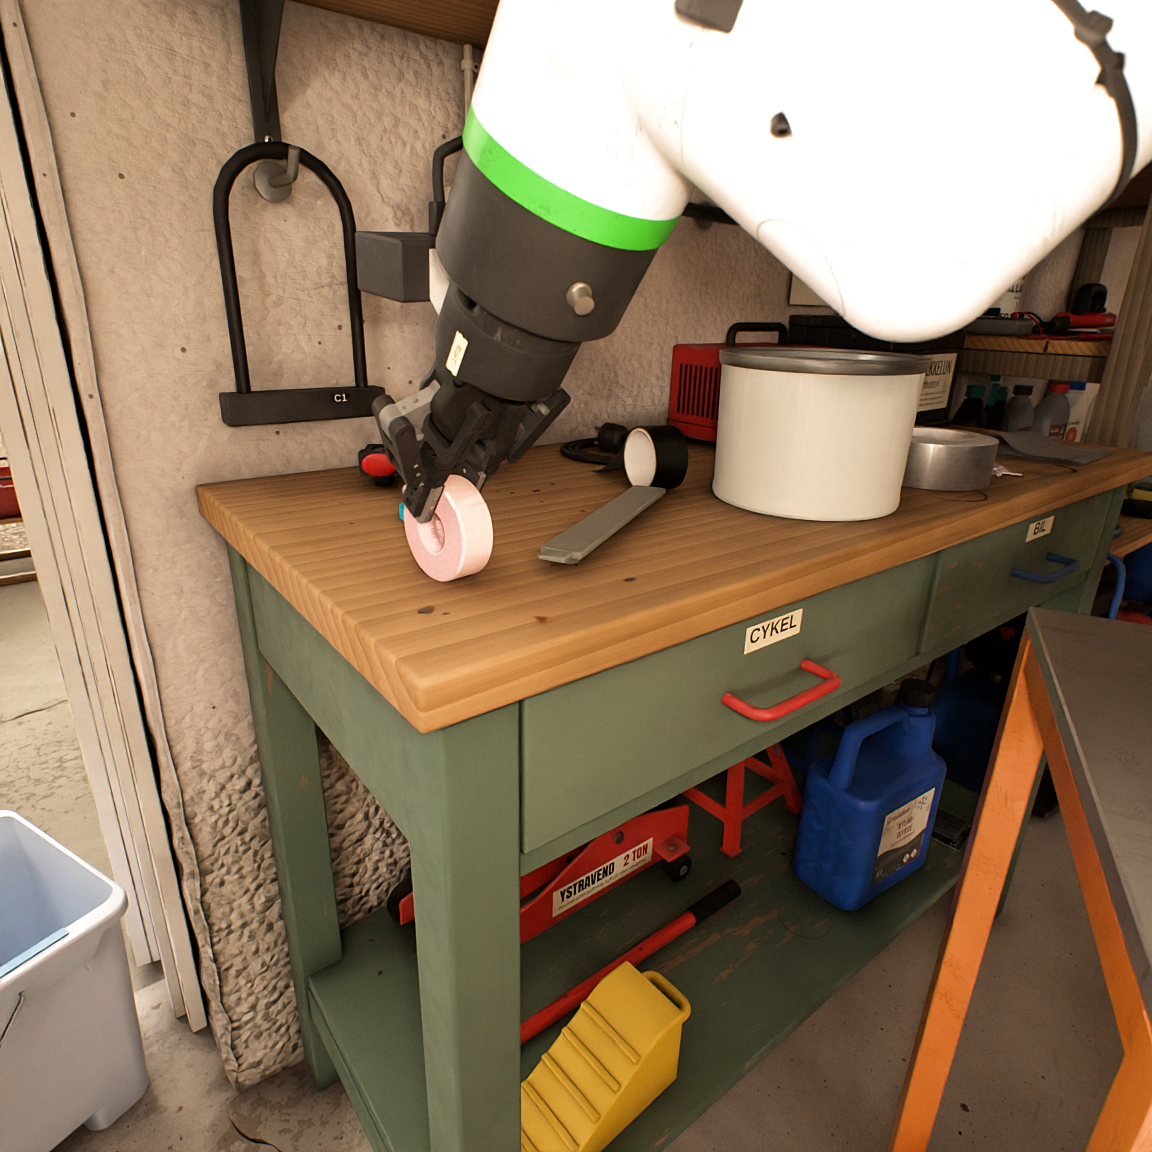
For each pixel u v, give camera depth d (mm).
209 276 688
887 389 612
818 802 1032
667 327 1058
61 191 602
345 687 541
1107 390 1079
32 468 872
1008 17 183
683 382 982
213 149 661
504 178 295
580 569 519
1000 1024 1108
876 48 194
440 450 429
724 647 545
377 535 582
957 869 1123
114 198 627
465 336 362
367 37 710
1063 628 554
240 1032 961
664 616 461
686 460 716
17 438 856
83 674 971
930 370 1119
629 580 499
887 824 1003
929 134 193
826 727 1414
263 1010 970
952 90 188
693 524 632
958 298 217
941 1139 953
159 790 1022
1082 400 1803
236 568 741
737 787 1141
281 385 757
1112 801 358
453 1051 493
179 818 827
